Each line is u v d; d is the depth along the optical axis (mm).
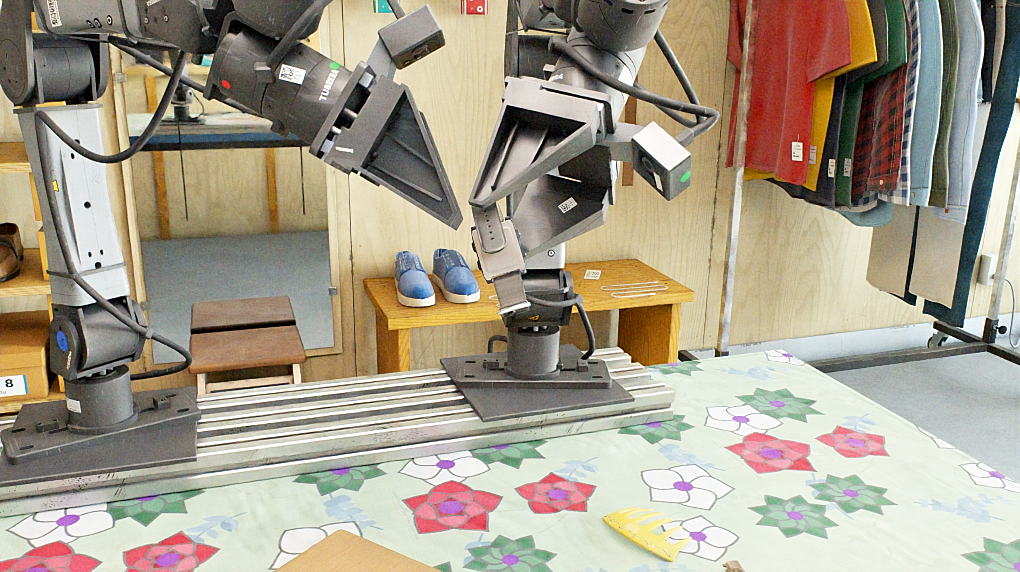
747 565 791
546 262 1000
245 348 2345
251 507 872
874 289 3254
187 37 631
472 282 2383
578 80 650
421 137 600
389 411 1015
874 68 2261
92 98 835
